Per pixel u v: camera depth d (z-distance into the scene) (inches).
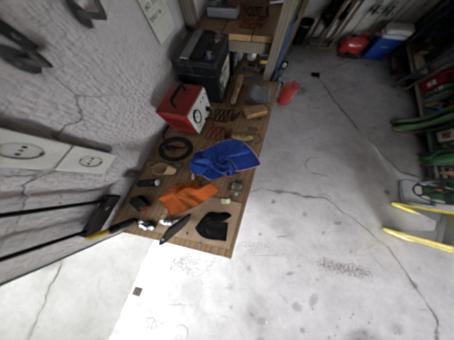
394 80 63.81
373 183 46.96
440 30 57.00
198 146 17.39
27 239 8.55
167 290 37.71
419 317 34.66
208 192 14.97
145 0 10.79
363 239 41.07
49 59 7.19
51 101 7.72
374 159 50.07
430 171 46.28
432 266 38.36
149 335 34.56
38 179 8.17
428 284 36.98
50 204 9.11
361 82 63.77
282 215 43.96
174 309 36.25
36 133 7.56
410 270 38.15
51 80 7.48
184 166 16.46
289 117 57.59
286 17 13.61
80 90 8.80
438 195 37.72
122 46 10.35
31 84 6.87
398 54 68.34
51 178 8.74
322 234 41.78
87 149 9.37
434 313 34.88
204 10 19.00
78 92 8.73
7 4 5.68
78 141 9.53
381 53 65.86
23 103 6.81
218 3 17.20
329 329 34.25
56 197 9.30
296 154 51.44
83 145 9.89
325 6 61.75
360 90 62.03
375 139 52.99
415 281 37.27
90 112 9.69
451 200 35.61
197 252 40.79
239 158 16.49
